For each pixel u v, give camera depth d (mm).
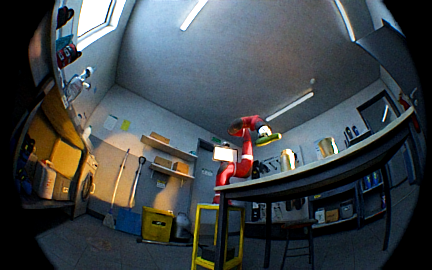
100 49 951
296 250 987
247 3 1010
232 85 2144
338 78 1565
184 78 2071
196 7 1059
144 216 1398
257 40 1435
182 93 2357
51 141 563
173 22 1255
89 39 666
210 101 2496
